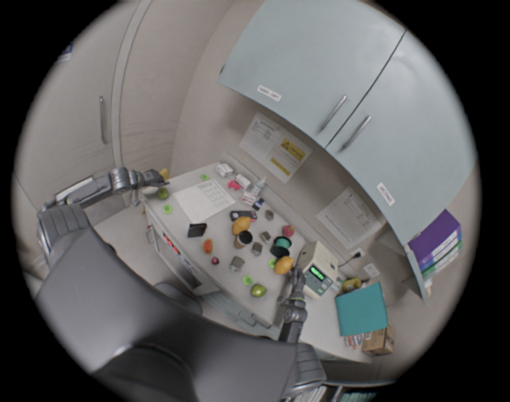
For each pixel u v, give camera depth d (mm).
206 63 706
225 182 890
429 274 202
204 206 689
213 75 736
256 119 749
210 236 602
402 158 221
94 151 564
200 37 520
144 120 801
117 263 79
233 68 371
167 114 941
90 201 231
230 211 753
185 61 644
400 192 255
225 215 719
